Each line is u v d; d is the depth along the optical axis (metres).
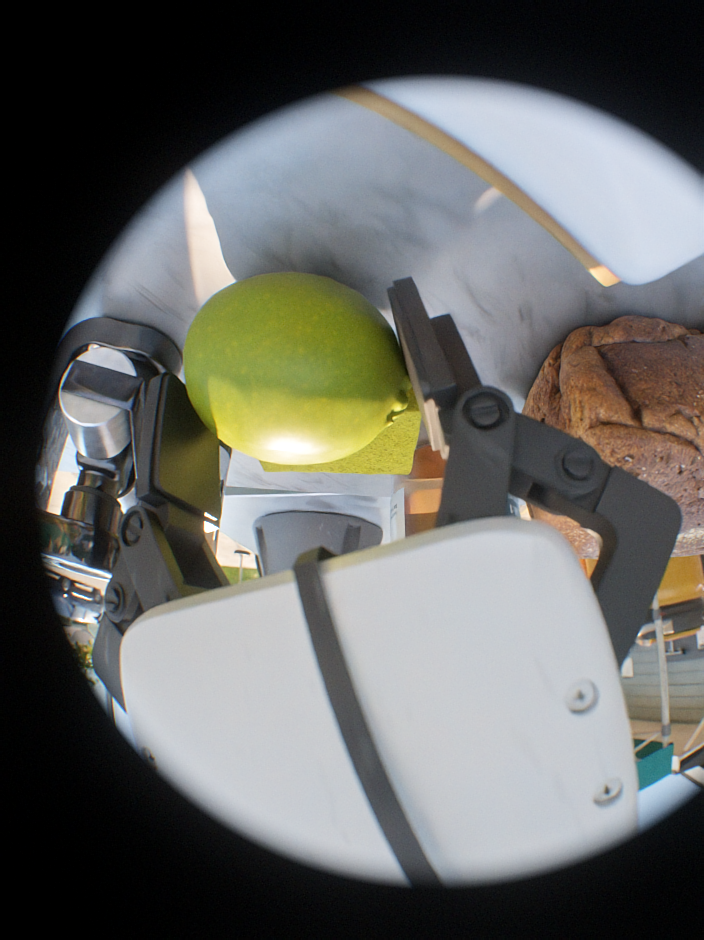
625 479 0.074
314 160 0.071
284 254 0.099
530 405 0.156
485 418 0.073
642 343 0.114
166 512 0.077
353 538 0.600
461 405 0.074
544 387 0.140
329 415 0.089
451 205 0.090
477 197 0.087
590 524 0.078
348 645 0.051
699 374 0.102
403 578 0.056
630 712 3.955
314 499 0.514
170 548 0.073
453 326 0.090
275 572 0.547
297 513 0.550
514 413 0.073
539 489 0.085
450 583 0.055
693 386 0.100
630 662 4.174
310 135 0.064
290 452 0.095
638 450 0.098
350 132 0.065
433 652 0.050
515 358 0.154
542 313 0.131
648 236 0.055
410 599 0.054
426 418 0.087
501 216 0.093
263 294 0.078
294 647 0.052
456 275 0.114
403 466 0.189
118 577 0.072
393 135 0.068
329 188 0.081
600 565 0.074
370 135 0.067
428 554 0.057
